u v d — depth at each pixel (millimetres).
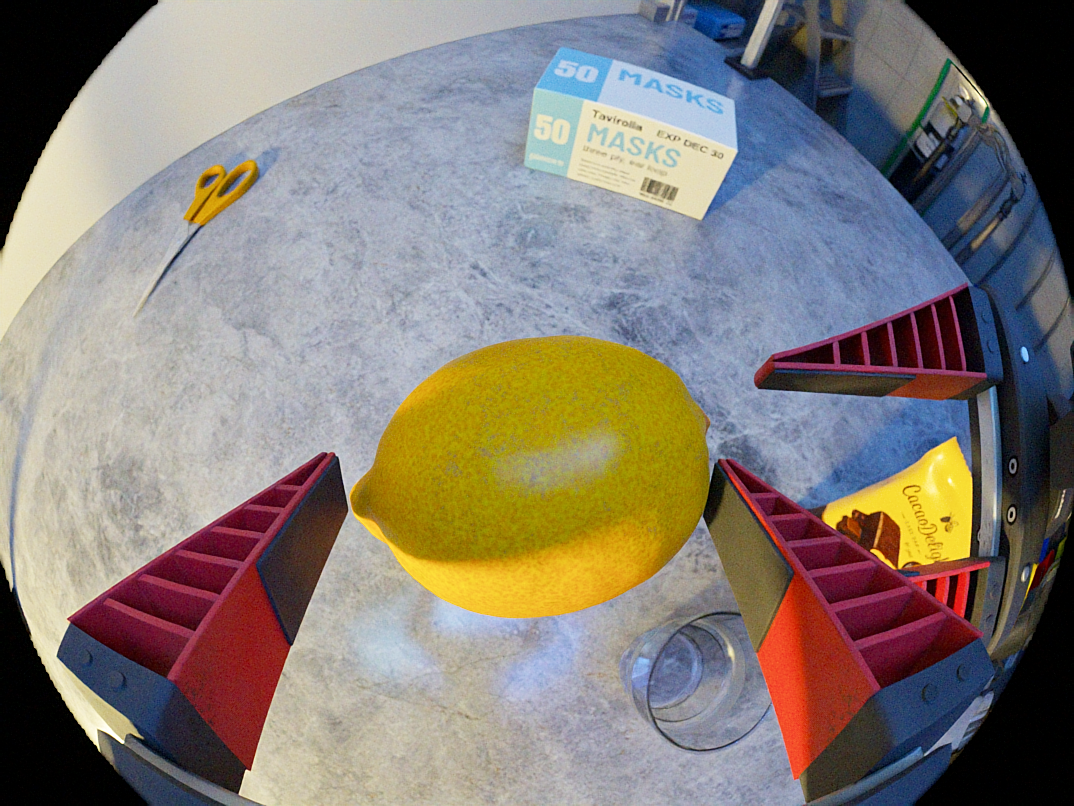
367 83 492
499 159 449
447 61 523
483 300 382
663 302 401
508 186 435
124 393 317
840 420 380
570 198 436
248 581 78
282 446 321
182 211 394
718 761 266
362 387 345
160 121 360
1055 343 985
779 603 85
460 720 267
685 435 113
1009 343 104
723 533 118
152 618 60
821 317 421
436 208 415
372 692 267
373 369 351
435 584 112
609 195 444
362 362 352
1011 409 104
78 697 194
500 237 409
